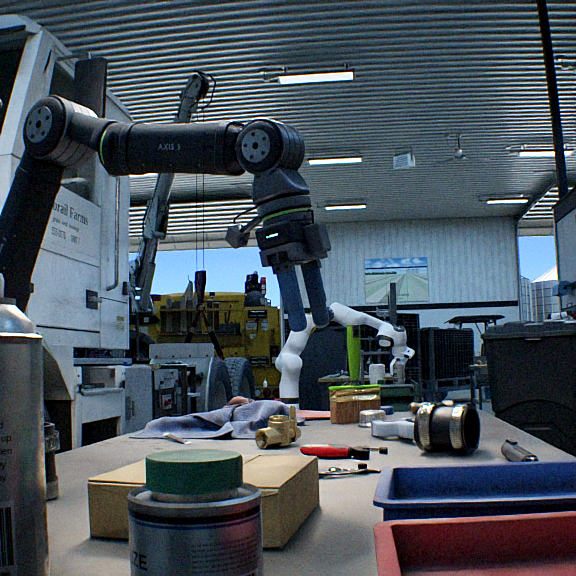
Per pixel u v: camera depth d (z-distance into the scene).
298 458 0.661
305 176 17.150
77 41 9.261
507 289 21.973
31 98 3.287
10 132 3.144
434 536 0.438
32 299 3.280
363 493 0.721
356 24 9.108
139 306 10.807
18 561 0.342
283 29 9.227
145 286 10.398
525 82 11.054
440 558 0.437
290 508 0.546
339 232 22.828
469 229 22.313
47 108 0.996
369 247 22.661
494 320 14.269
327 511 0.639
